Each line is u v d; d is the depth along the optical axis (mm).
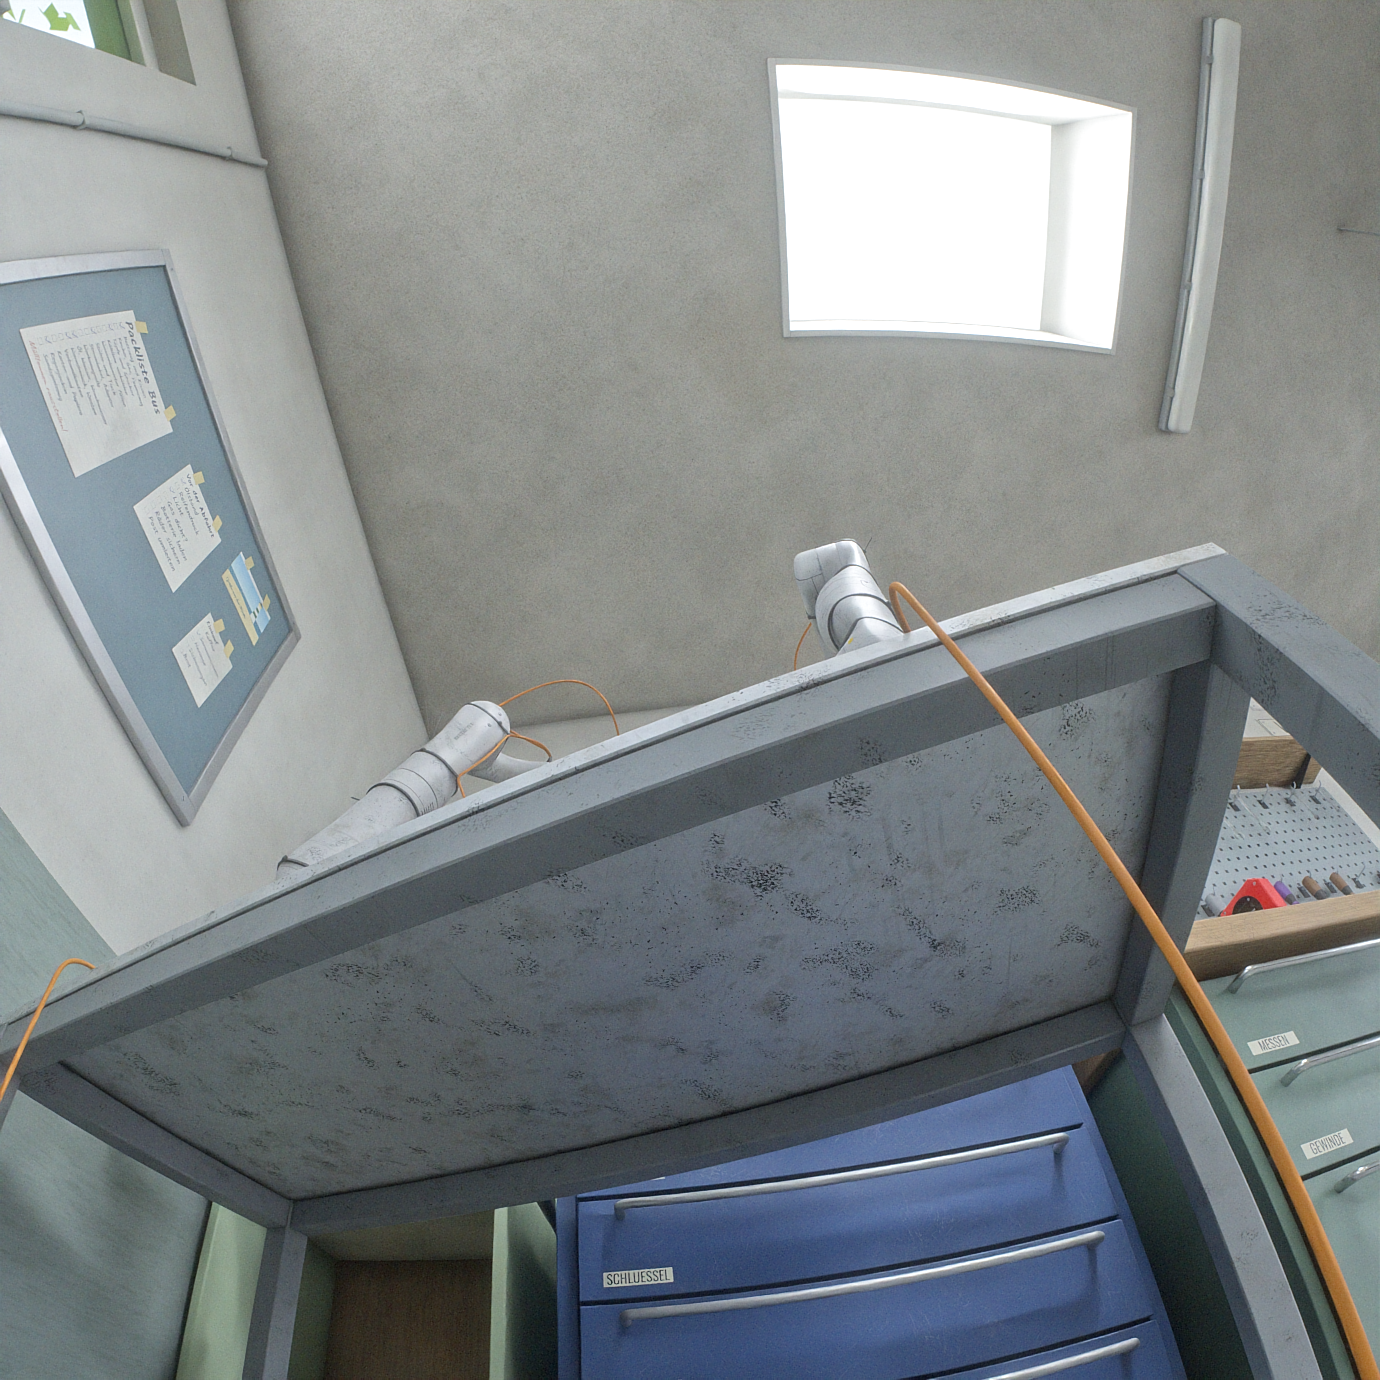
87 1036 492
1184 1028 659
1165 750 374
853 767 344
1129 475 1704
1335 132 802
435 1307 1155
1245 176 986
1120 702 355
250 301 1142
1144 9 737
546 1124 678
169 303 863
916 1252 699
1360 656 213
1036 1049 581
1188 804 366
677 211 1282
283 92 982
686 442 1716
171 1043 564
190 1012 531
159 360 863
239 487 1137
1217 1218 426
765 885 455
